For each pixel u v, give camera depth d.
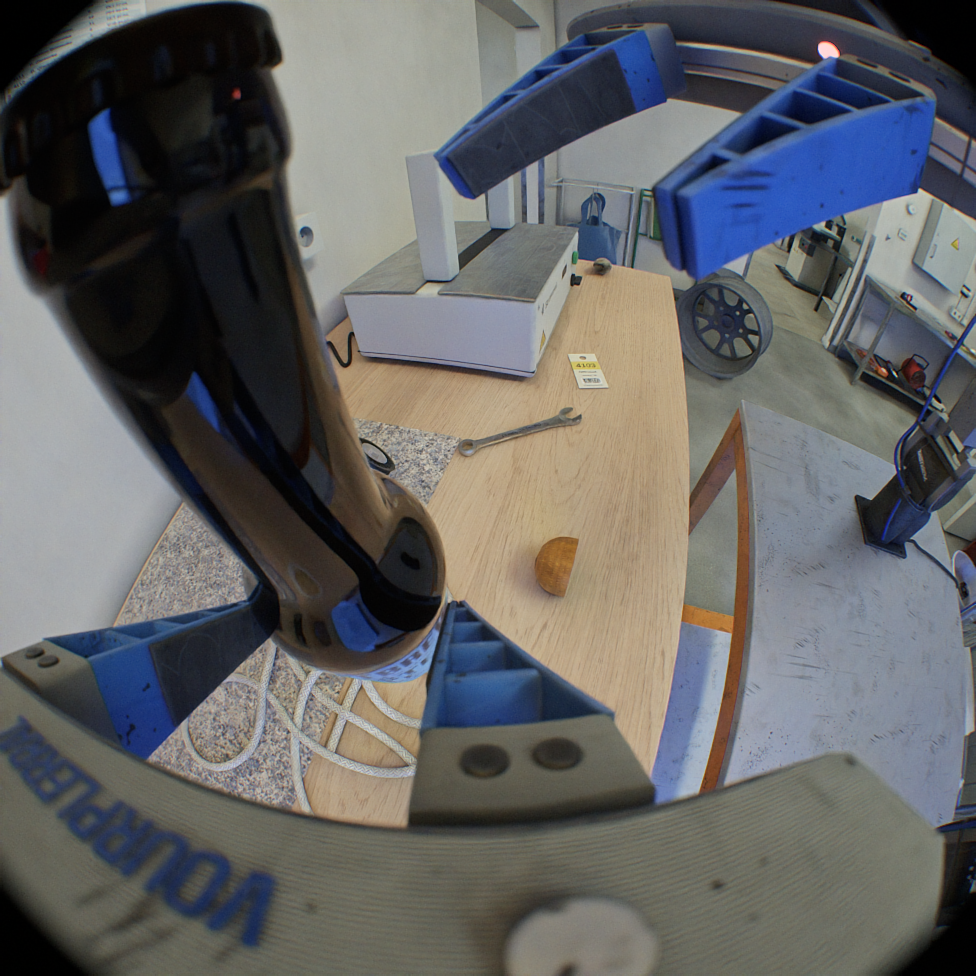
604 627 0.330
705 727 0.696
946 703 0.158
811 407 1.807
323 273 0.620
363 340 0.557
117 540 0.342
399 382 0.558
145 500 0.386
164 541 0.404
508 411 0.504
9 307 0.113
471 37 0.598
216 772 0.237
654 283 0.770
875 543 0.304
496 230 0.630
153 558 0.387
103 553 0.319
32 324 0.153
